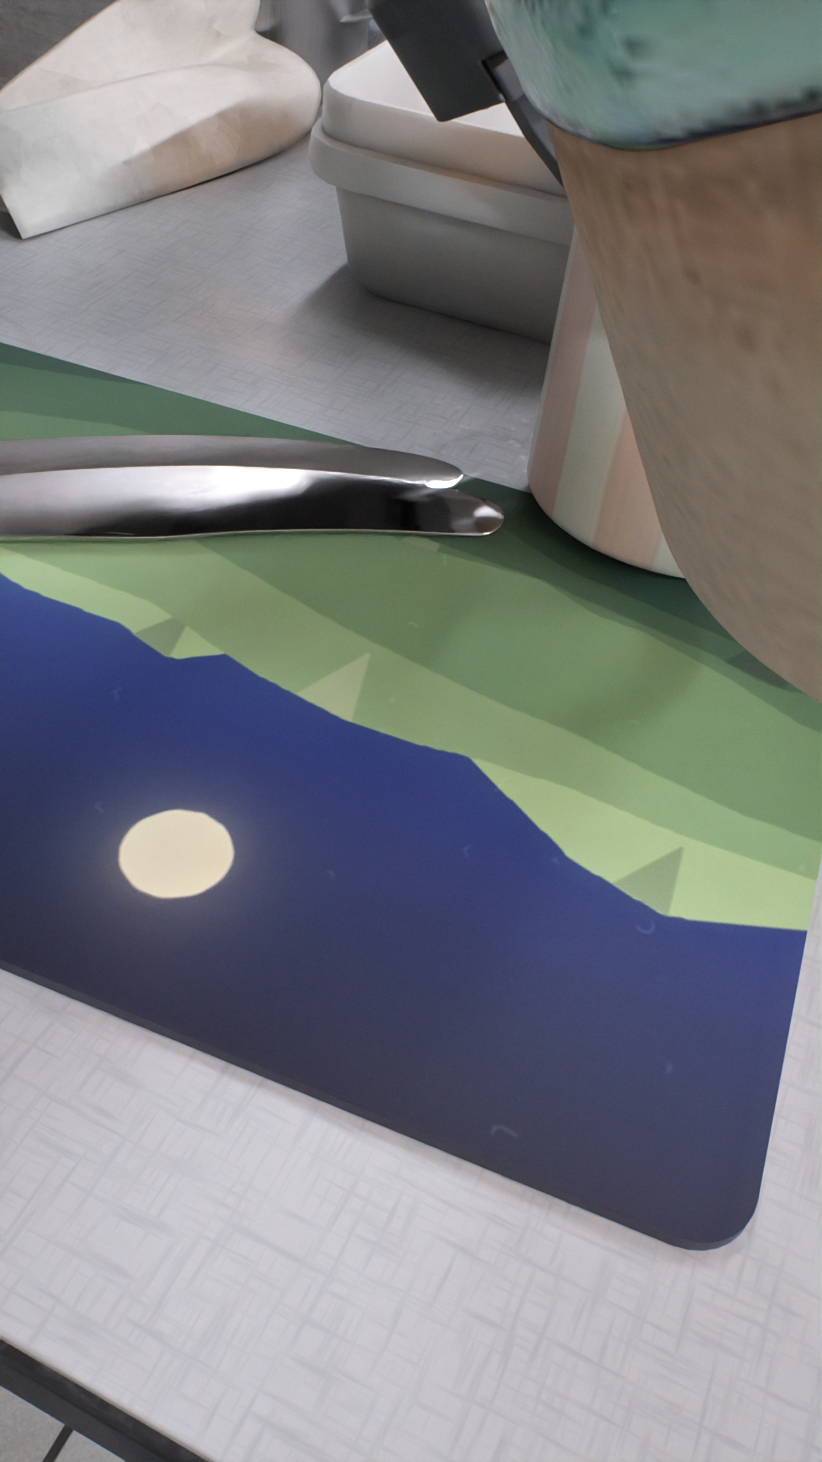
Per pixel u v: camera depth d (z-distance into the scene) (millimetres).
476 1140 192
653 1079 202
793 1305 182
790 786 254
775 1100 201
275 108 480
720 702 271
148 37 464
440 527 303
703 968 219
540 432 309
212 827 234
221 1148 192
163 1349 171
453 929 221
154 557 292
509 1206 189
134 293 396
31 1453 794
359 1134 196
